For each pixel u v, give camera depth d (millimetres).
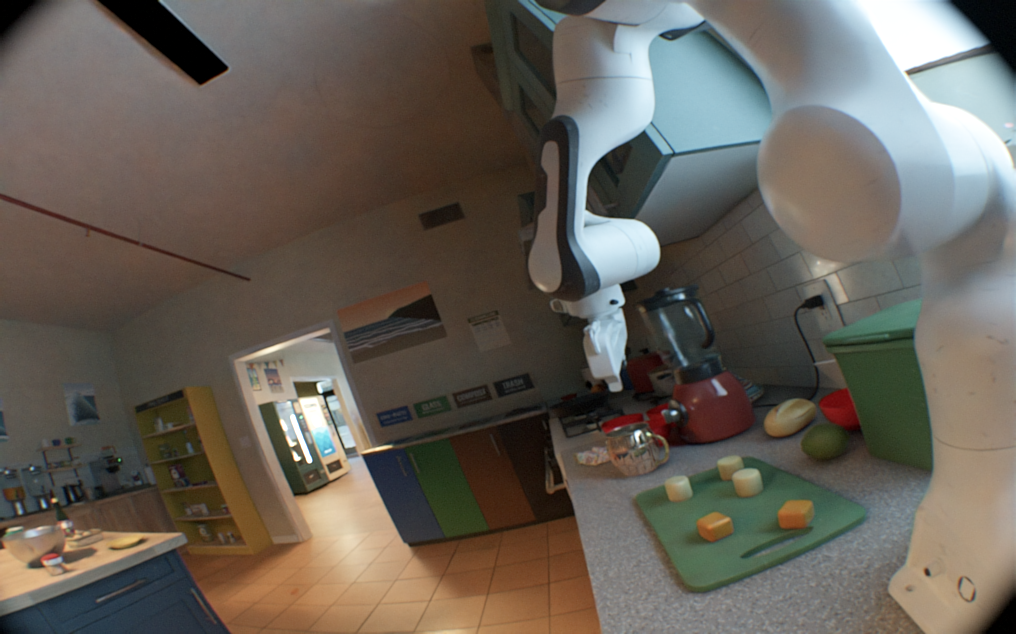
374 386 3009
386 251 3136
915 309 292
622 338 647
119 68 853
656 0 211
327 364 9041
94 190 1497
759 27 135
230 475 2910
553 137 367
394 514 2410
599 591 315
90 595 469
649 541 392
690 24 254
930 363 139
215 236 2671
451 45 1546
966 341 110
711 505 410
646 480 611
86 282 2331
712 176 600
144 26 693
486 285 3006
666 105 492
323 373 8676
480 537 2352
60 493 2032
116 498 2303
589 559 394
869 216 110
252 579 2050
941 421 133
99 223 1795
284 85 1481
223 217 2468
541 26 563
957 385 117
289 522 2954
